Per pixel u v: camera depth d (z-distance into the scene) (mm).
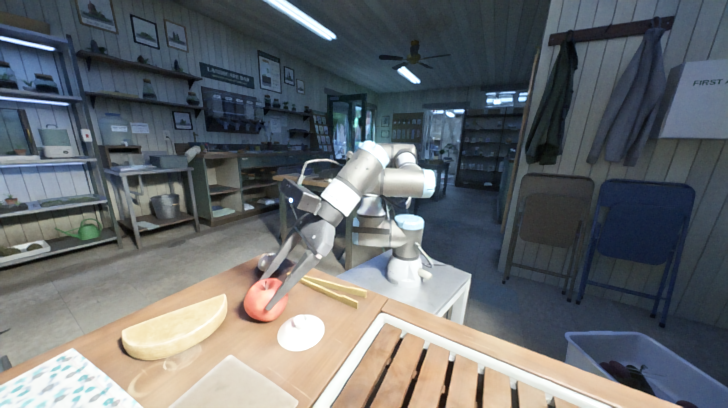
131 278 1766
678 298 1501
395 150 670
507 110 5565
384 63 4444
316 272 559
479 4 2501
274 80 3904
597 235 1572
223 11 2788
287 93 4190
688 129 1258
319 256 369
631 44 1382
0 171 1836
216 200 3333
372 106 6962
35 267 1863
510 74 4880
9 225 1910
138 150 2345
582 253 1708
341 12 2744
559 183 1668
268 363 326
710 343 1312
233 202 3184
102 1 2153
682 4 1258
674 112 1271
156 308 423
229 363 320
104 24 2188
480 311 1532
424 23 2933
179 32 2696
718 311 1422
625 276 1612
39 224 2044
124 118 2417
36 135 1960
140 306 1477
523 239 1793
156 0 2484
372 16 2810
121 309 1445
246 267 571
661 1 1292
